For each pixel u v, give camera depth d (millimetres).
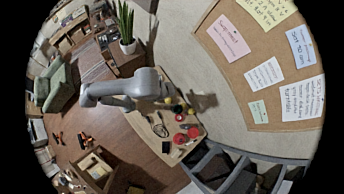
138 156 1212
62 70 553
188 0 202
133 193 752
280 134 168
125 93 175
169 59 607
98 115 1101
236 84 299
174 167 1372
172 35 421
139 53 683
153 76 183
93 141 956
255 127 297
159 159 1322
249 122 322
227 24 179
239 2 92
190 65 479
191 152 958
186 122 761
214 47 282
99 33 680
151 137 637
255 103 252
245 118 331
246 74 233
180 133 713
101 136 1048
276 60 114
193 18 260
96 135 1011
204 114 682
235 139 502
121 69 661
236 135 473
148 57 897
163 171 1284
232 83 314
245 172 308
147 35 614
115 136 1151
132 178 1044
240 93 303
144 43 755
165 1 263
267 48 124
